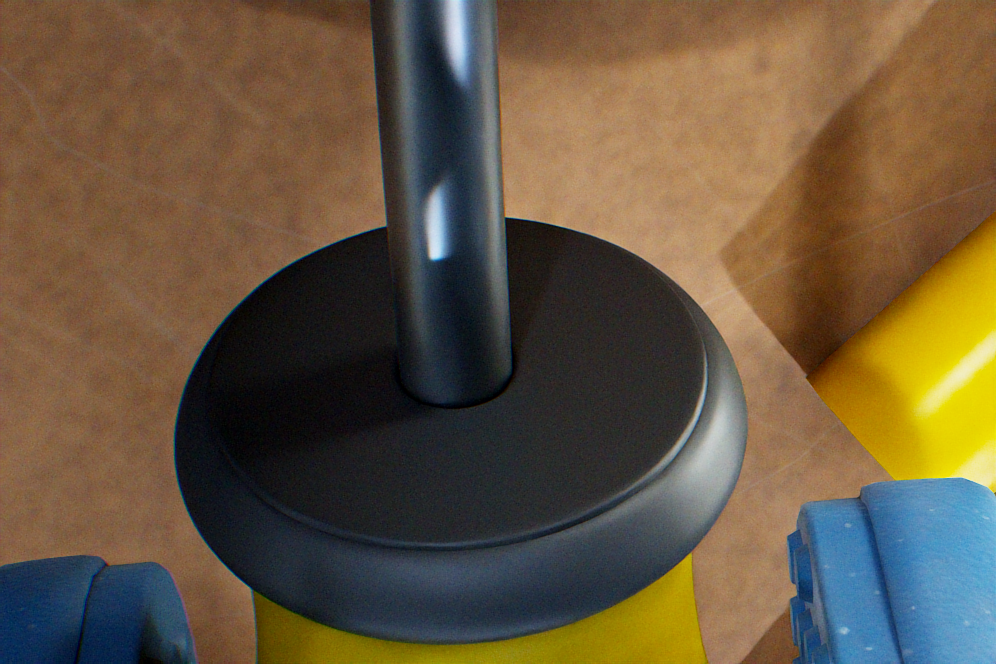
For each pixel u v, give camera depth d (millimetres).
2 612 126
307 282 114
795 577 134
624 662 114
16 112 186
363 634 105
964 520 132
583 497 105
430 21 95
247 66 196
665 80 218
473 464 106
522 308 114
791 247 234
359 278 114
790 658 259
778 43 222
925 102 234
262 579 105
